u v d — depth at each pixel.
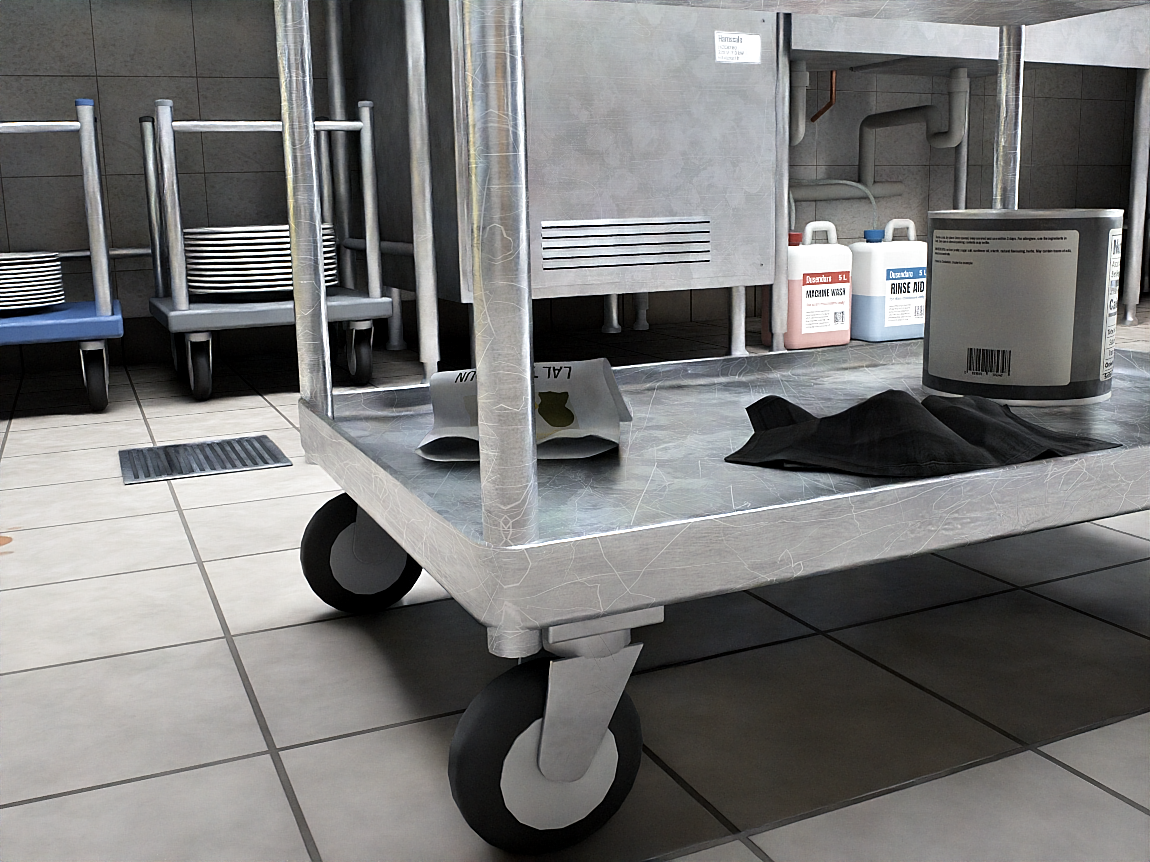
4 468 1.411
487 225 0.448
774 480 0.660
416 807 0.591
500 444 0.466
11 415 1.788
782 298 2.194
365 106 1.865
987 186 3.255
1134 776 0.600
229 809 0.592
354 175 2.488
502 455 0.467
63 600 0.920
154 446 1.503
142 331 2.354
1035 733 0.653
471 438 0.727
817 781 0.607
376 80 2.242
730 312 2.186
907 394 0.687
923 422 0.675
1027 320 0.852
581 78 1.907
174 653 0.805
